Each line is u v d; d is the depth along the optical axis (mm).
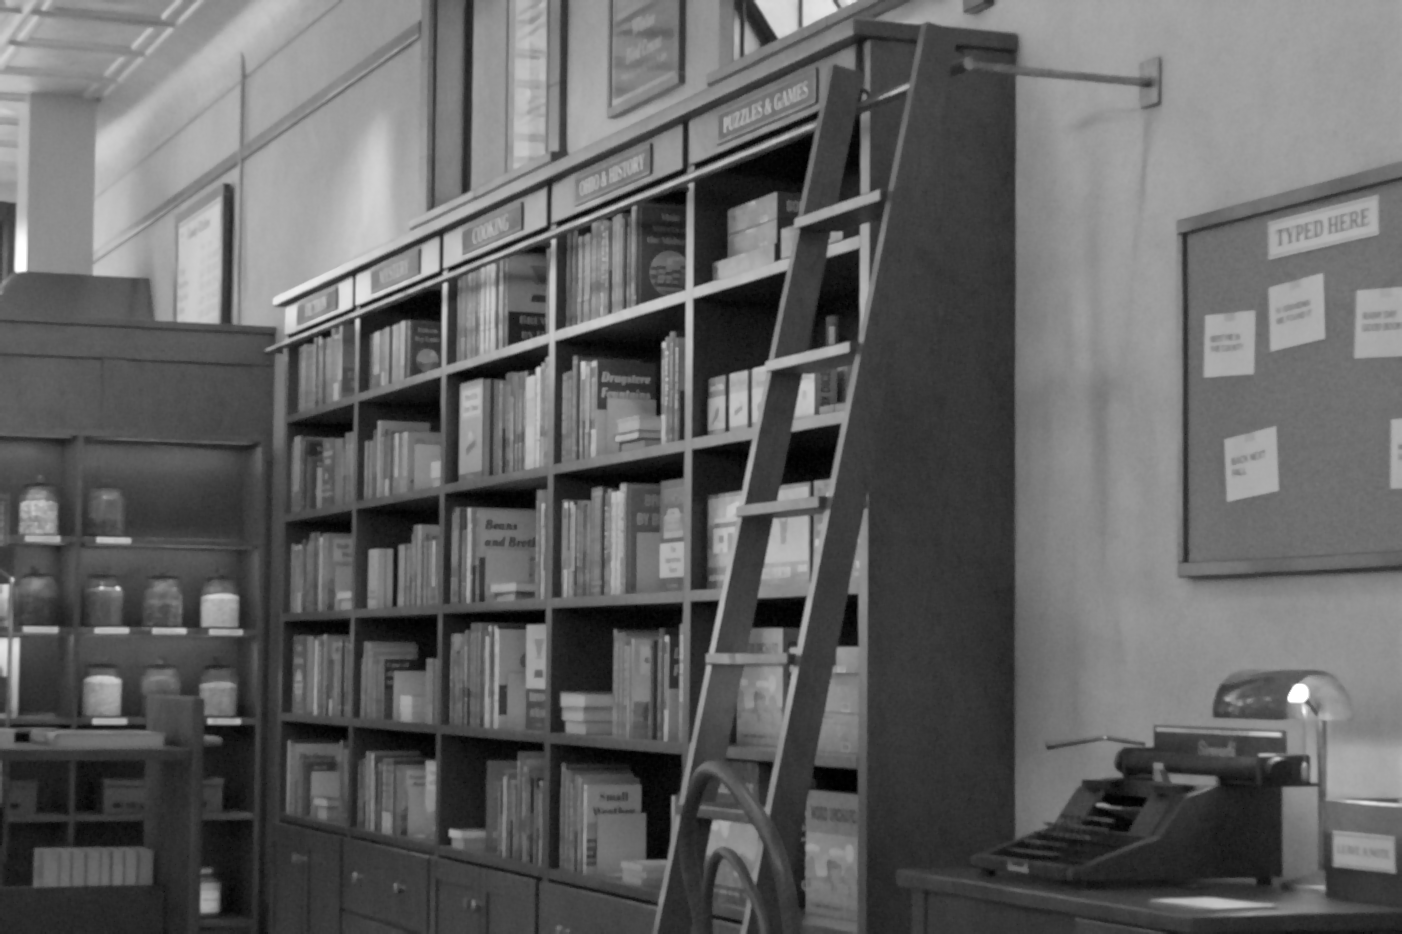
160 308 13069
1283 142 4663
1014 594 5455
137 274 13601
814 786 5888
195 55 12105
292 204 10830
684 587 6185
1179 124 4962
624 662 6557
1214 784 4390
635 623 7063
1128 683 5055
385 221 9625
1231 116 4810
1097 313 5201
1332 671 4486
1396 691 4331
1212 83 4868
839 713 5533
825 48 5506
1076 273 5277
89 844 10619
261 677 10581
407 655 8552
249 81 11565
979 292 5461
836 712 5544
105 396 10757
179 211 12752
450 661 7820
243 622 10806
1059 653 5287
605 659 7029
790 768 4748
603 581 6717
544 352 7285
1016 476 5464
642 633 6574
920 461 5394
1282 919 3903
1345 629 4457
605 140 6625
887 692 5339
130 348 10802
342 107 10197
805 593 5597
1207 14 4891
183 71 12387
